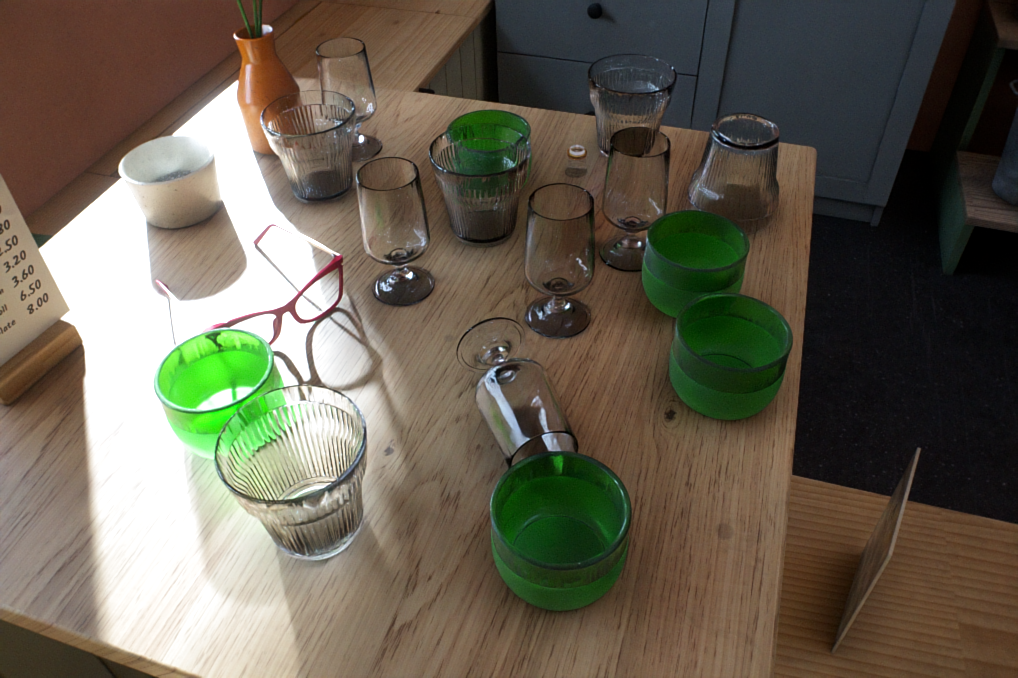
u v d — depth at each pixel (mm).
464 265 730
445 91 1814
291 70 1671
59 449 584
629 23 1822
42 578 508
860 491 891
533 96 2020
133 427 599
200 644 475
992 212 1738
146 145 788
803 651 760
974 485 1429
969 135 1910
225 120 933
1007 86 2058
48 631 493
